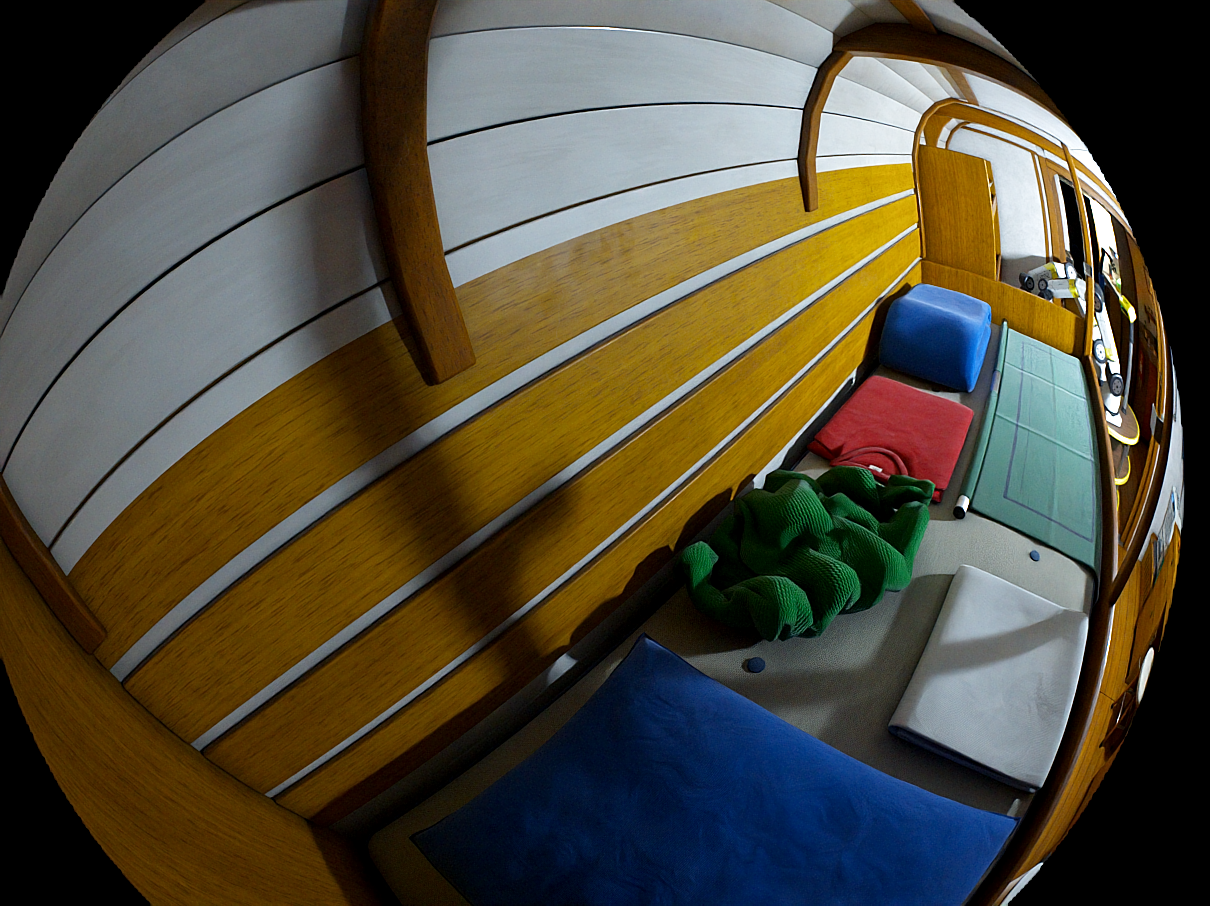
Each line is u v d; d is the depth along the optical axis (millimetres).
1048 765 225
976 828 205
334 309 300
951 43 197
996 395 760
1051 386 740
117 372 189
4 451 97
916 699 406
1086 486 501
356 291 304
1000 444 676
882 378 913
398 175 255
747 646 572
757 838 289
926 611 511
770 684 521
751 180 532
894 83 553
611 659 619
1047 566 458
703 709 416
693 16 268
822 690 489
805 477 685
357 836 481
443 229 322
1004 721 326
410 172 259
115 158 87
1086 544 427
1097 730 635
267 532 328
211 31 65
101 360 173
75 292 125
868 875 220
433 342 349
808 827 283
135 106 66
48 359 125
